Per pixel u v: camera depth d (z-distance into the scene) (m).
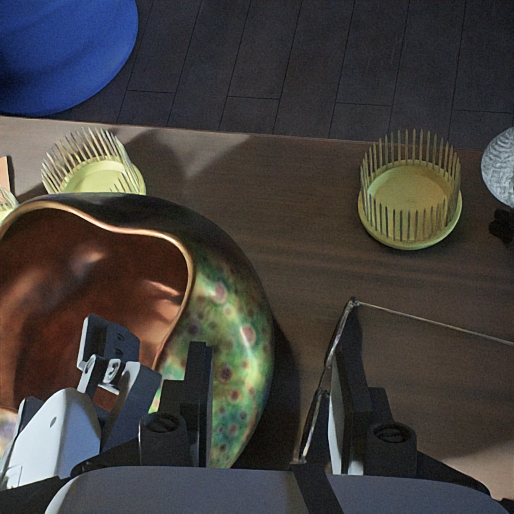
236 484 0.190
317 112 1.886
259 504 0.182
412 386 0.660
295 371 0.685
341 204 0.739
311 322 0.699
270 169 0.769
